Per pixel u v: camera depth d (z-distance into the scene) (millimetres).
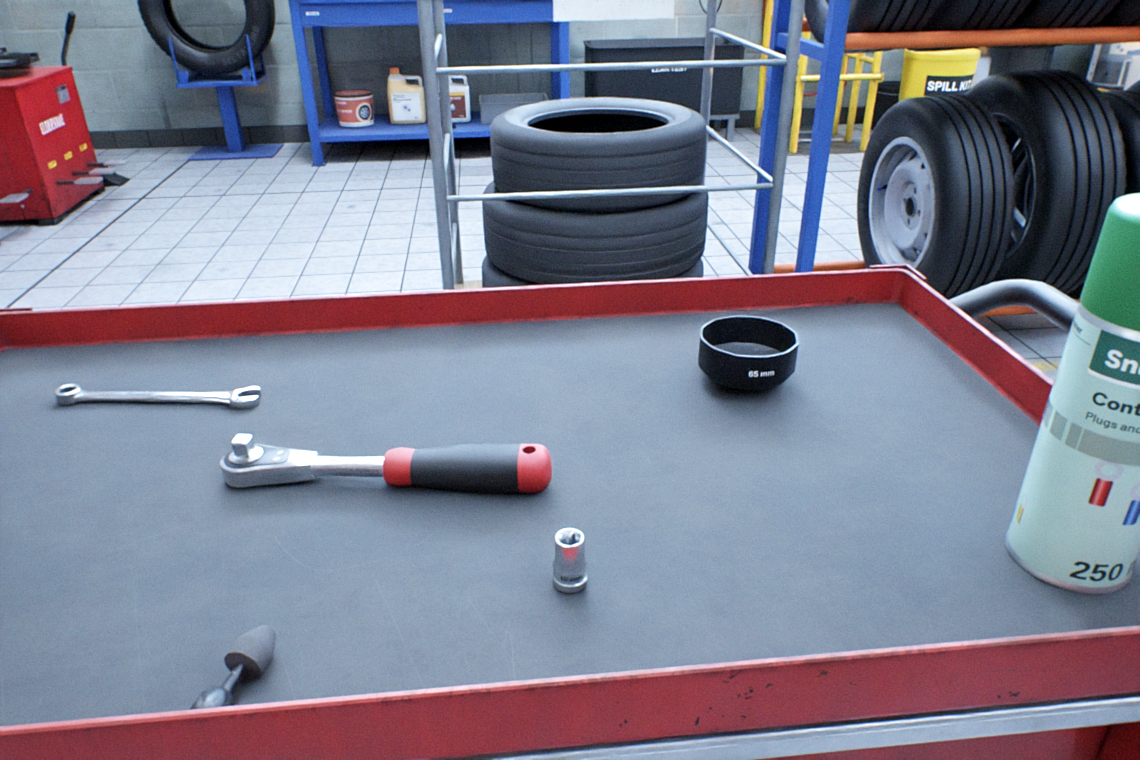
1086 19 2084
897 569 426
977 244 2252
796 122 4648
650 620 396
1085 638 345
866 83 5337
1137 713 377
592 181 2151
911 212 2702
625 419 560
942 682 349
